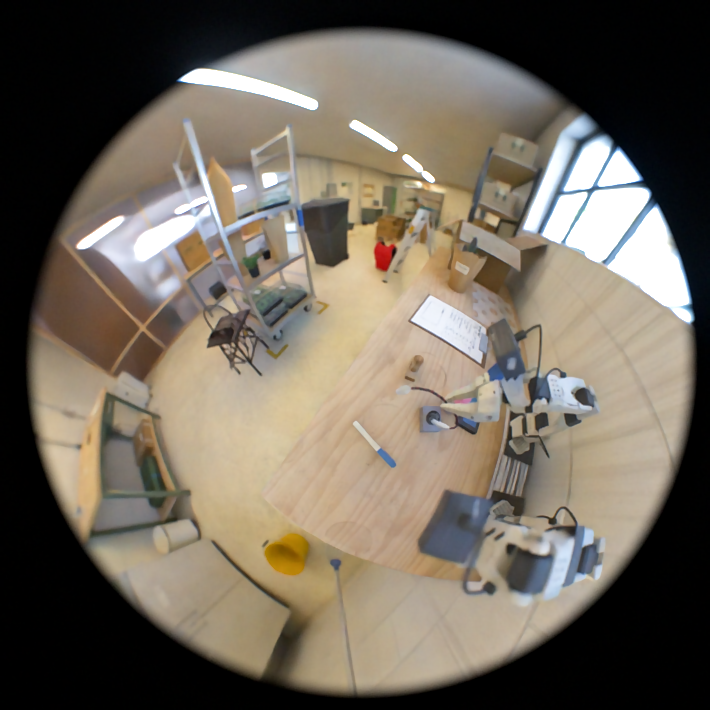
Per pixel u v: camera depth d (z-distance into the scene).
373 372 0.421
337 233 1.930
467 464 0.286
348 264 2.471
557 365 0.272
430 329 0.501
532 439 0.223
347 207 1.658
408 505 0.247
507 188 0.706
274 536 0.610
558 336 0.285
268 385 1.301
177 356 1.445
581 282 0.159
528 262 0.519
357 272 2.303
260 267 1.135
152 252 4.429
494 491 0.209
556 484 0.118
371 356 0.446
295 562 0.454
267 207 0.659
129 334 0.734
